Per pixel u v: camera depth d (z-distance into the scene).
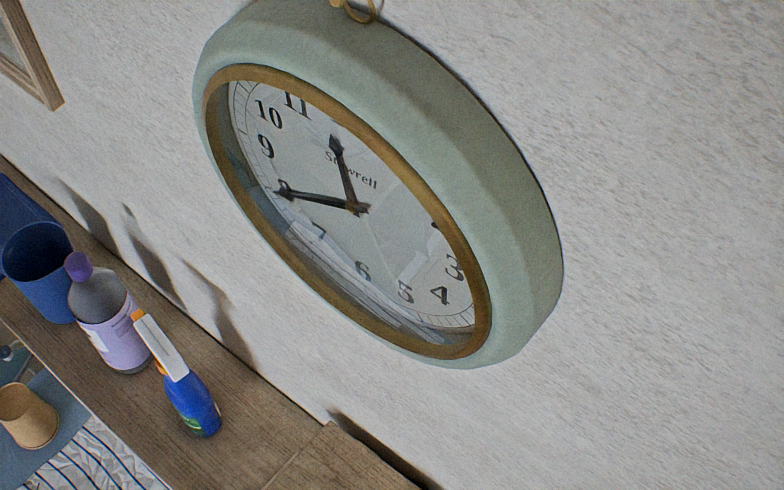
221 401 1.173
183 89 0.676
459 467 0.876
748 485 0.504
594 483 0.667
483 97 0.424
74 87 0.877
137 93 0.756
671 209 0.385
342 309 0.636
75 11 0.722
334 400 1.021
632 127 0.366
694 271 0.403
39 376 1.814
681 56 0.318
